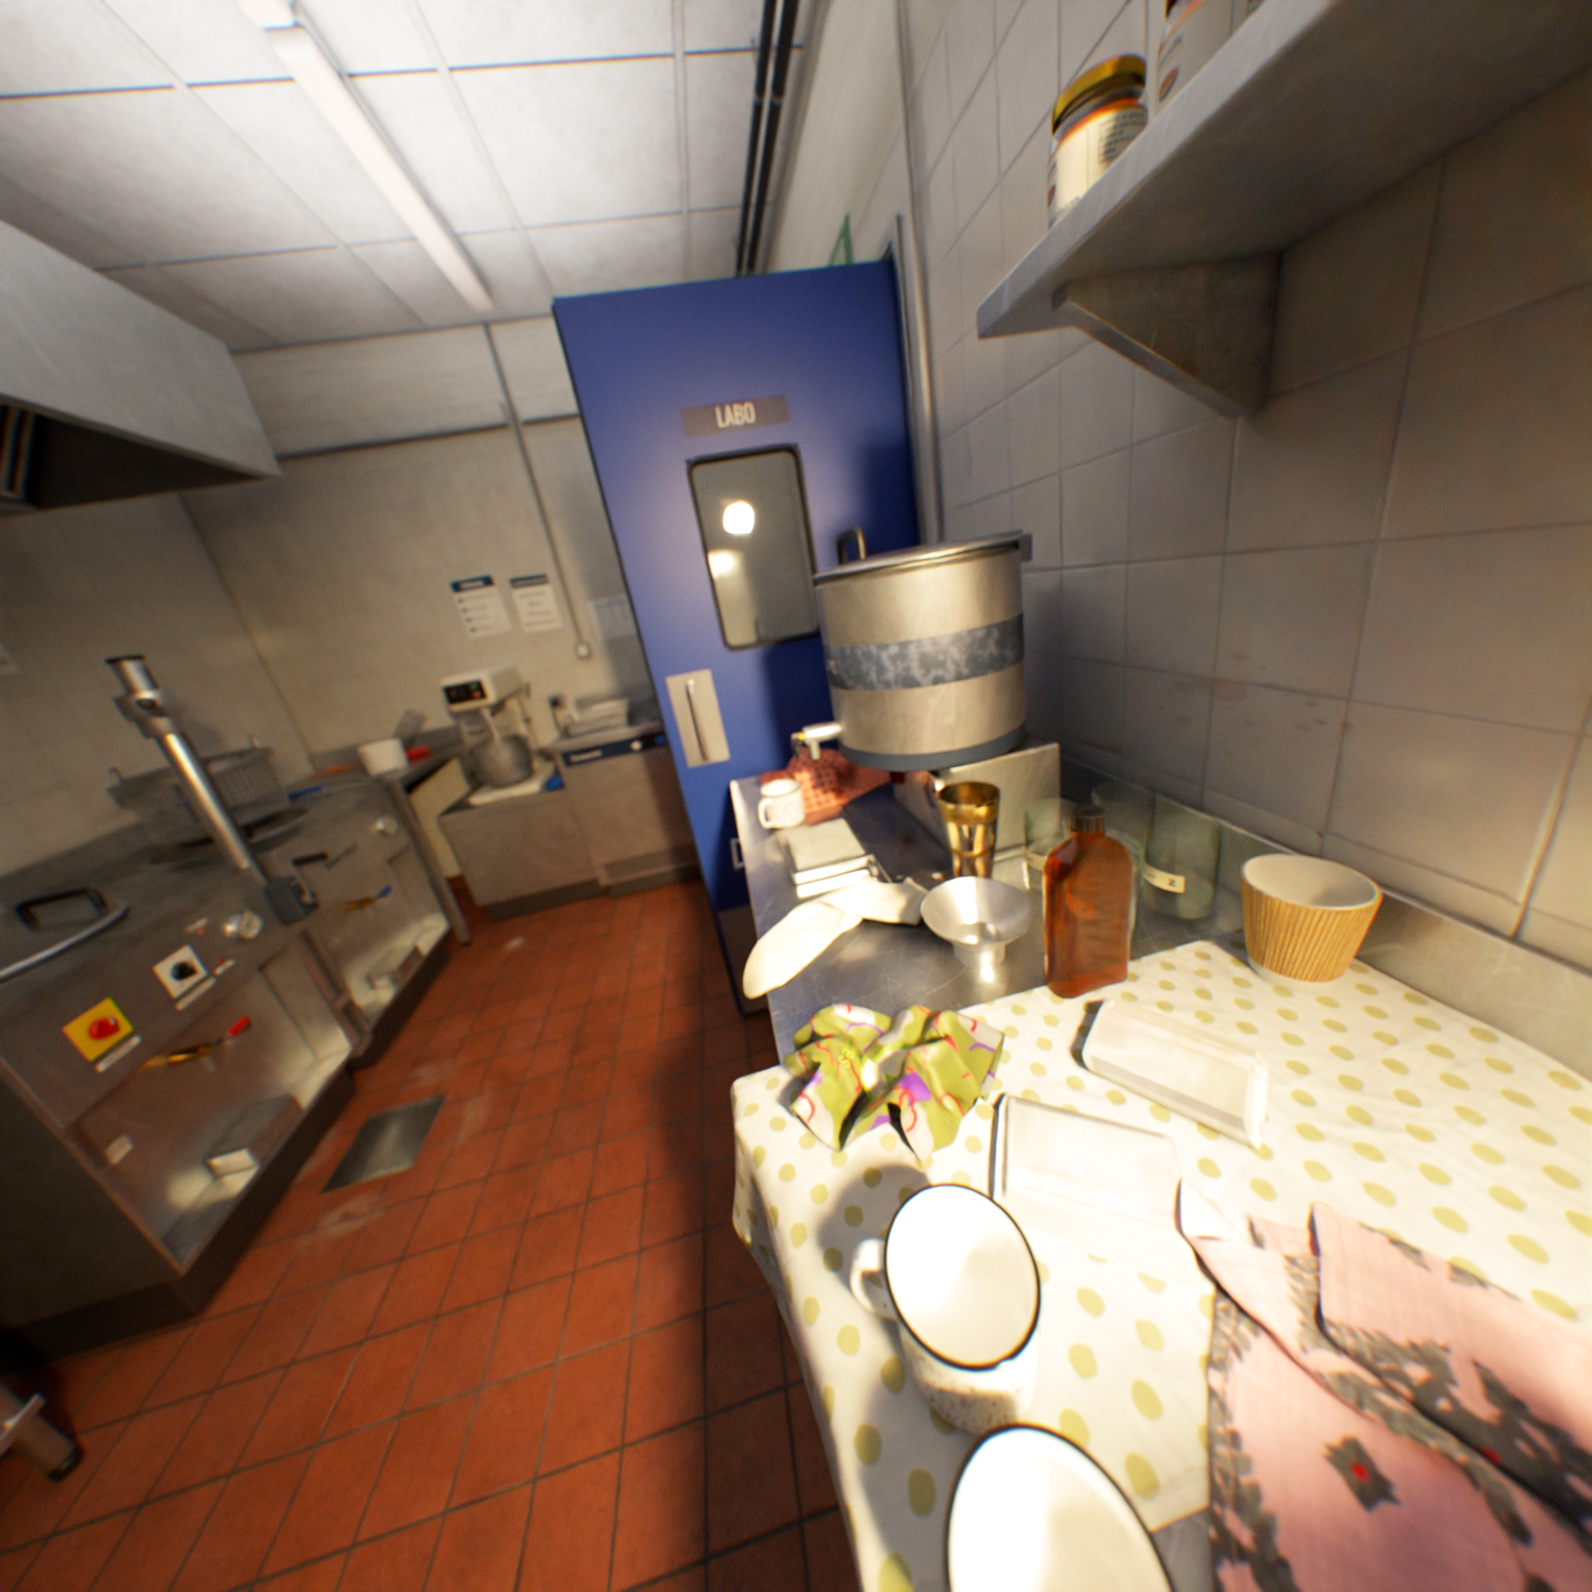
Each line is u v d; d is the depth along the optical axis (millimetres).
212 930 1409
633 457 1262
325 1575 852
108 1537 932
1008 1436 253
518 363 2470
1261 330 524
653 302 1181
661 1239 1221
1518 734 424
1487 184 380
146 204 1528
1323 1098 440
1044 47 714
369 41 1229
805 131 1587
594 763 2429
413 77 1323
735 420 1277
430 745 2881
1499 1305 314
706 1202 1279
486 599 2732
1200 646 681
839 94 1322
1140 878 754
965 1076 474
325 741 2797
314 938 1727
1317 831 590
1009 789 844
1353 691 528
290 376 2339
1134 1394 308
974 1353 331
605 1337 1072
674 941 2300
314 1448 993
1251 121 322
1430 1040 469
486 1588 813
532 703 2926
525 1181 1407
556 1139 1507
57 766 1749
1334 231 466
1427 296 420
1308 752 581
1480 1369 288
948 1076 483
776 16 1338
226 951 1433
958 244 988
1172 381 541
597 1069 1717
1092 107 496
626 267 2196
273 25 1098
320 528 2521
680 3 1267
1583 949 415
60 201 1472
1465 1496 252
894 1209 419
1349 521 501
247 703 2501
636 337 1194
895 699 783
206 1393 1100
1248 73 292
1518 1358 290
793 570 2966
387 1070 1876
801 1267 397
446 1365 1075
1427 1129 406
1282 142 347
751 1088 544
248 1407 1067
